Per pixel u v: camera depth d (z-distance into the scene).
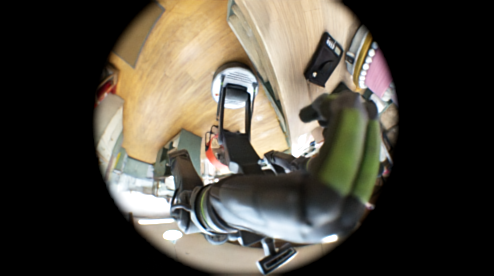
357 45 0.074
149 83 0.733
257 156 0.568
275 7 0.066
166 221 1.946
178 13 0.345
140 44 0.376
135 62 0.471
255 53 0.543
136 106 0.868
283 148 3.940
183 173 0.150
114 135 0.663
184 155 0.252
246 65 0.845
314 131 0.425
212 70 0.890
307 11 0.064
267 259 0.129
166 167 1.304
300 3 0.056
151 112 1.061
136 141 1.526
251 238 0.182
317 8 0.056
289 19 0.079
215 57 0.783
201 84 0.990
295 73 0.160
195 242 1.180
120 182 1.429
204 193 0.073
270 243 0.197
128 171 1.860
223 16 0.482
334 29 0.077
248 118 0.828
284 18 0.078
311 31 0.090
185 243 1.022
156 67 0.640
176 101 1.072
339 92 0.194
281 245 0.921
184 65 0.752
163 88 0.861
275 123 2.025
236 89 0.823
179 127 1.510
